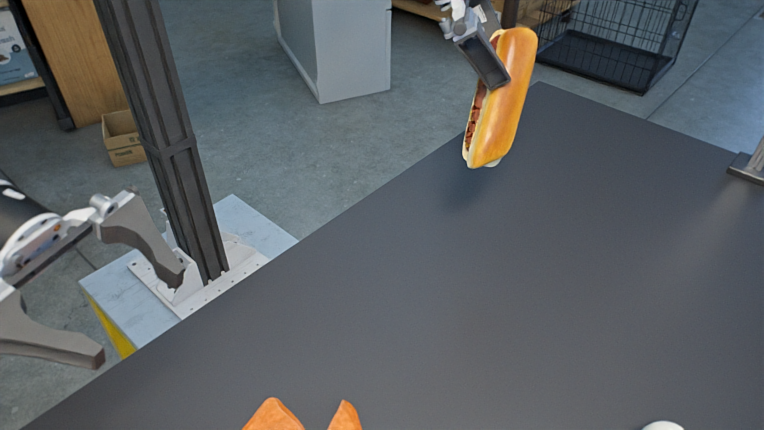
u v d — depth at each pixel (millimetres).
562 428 537
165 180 878
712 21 3211
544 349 606
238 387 570
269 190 2017
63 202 1965
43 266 420
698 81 2654
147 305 1010
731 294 665
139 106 789
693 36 3051
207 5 3396
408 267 699
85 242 1810
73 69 2192
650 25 3166
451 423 541
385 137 2283
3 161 2154
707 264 703
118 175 2086
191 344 610
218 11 3323
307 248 725
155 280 1043
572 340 615
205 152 2201
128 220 452
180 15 3275
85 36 2146
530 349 606
